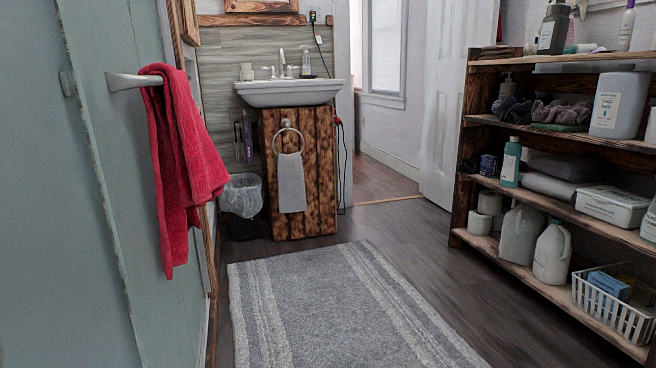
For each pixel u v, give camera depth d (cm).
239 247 205.9
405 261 184.4
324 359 122.1
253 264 183.4
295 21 214.0
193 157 73.0
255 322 140.8
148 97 68.4
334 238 212.7
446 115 235.1
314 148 199.2
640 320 106.0
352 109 430.0
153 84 62.1
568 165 135.0
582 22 154.1
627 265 134.1
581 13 146.4
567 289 137.7
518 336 130.6
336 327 137.1
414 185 304.0
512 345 126.5
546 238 139.9
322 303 151.7
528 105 141.6
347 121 241.3
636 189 140.6
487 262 180.6
